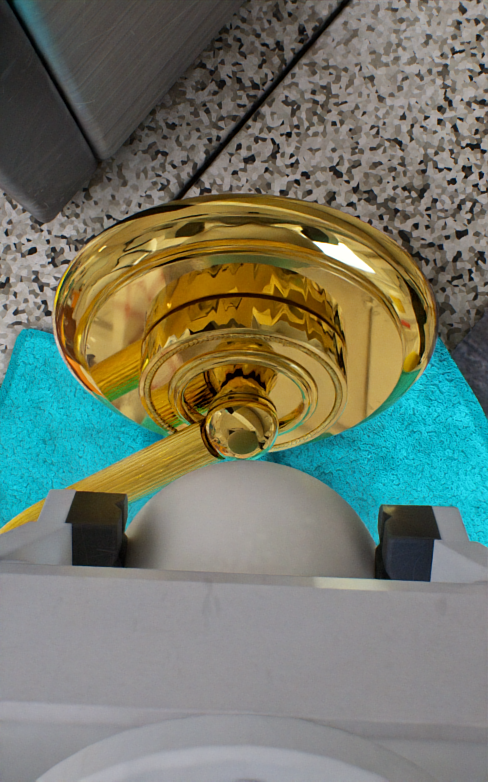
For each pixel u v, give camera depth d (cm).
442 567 21.5
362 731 15.0
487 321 45.7
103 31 34.1
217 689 15.4
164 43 39.9
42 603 17.2
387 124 46.2
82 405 44.4
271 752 12.1
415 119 46.2
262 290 26.5
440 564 21.5
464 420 37.3
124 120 42.5
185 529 22.7
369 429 37.3
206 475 23.9
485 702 15.4
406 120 46.2
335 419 28.6
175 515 23.1
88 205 46.2
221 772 12.1
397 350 28.0
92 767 12.4
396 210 46.0
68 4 30.5
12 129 33.9
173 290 26.6
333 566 22.5
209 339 26.3
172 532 22.8
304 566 22.2
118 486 29.0
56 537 21.4
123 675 15.7
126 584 17.8
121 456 43.7
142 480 28.6
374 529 36.7
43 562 21.2
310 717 15.0
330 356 26.8
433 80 46.2
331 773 12.1
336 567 22.5
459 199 46.0
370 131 46.2
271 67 46.3
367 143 46.1
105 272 26.8
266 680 15.7
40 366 45.4
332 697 15.4
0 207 46.3
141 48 38.2
